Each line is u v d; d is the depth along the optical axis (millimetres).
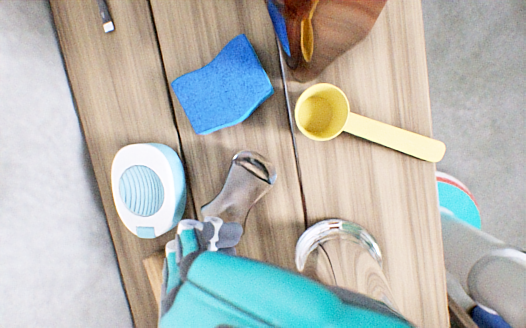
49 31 318
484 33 883
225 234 104
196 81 258
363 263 202
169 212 281
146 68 297
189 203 315
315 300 54
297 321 52
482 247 556
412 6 230
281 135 276
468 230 648
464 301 1045
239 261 64
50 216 287
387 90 246
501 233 974
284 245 297
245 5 262
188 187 313
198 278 63
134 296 359
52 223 288
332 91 233
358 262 202
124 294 372
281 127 275
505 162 933
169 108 300
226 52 247
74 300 299
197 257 68
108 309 342
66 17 309
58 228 294
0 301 233
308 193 280
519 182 934
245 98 250
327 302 54
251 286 58
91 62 312
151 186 292
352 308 55
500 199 956
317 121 259
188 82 260
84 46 310
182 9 277
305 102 255
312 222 284
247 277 60
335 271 191
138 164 292
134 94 306
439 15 903
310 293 56
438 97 945
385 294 171
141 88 303
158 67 294
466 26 891
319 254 228
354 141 260
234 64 247
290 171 281
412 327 51
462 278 566
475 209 846
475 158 952
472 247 582
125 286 360
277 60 264
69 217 308
